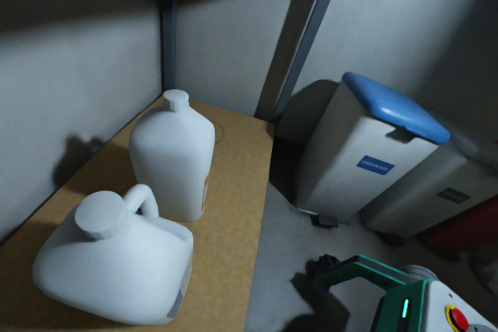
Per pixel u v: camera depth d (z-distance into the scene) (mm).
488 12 480
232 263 431
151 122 298
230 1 632
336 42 660
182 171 327
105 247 153
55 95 382
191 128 311
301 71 767
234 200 552
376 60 668
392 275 409
